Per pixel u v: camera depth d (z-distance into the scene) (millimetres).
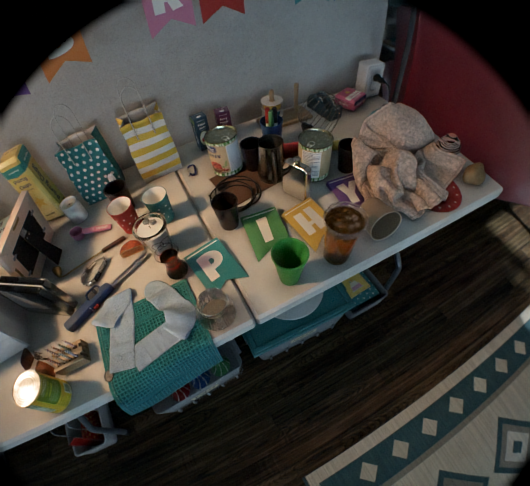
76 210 796
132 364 595
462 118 1077
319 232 736
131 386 581
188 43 747
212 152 803
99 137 769
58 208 823
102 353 615
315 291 672
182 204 832
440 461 1051
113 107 791
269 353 1210
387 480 1040
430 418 1139
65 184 896
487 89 912
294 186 776
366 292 1369
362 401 1204
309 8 800
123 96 781
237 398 1249
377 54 1052
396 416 1157
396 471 1053
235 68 874
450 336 1310
